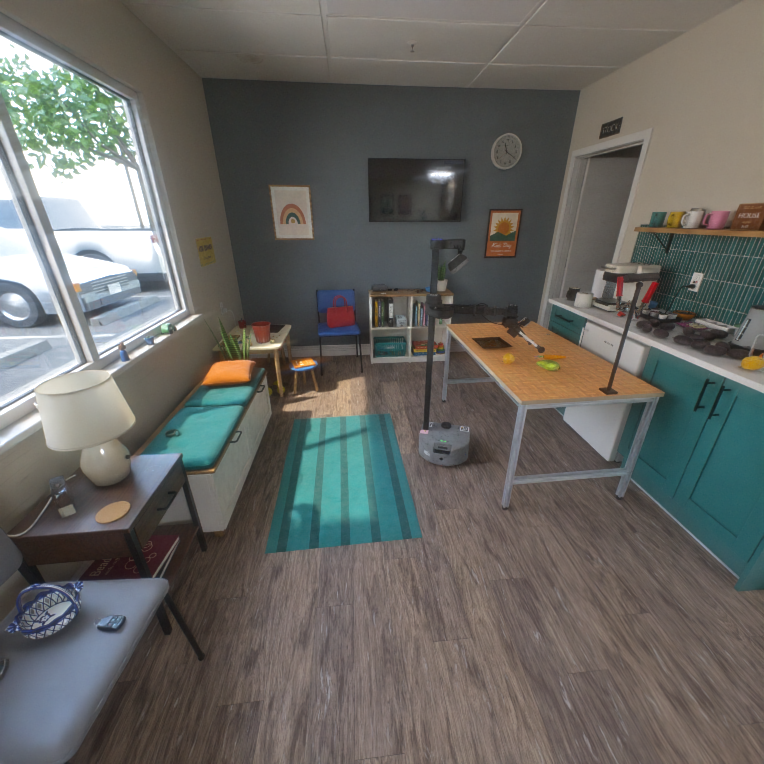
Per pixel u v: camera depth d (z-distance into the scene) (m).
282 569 1.702
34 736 0.821
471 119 3.440
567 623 1.483
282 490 2.180
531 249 4.002
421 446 2.425
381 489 2.189
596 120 3.229
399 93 3.303
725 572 1.701
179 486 1.546
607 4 2.043
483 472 2.343
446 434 2.460
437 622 1.482
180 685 1.290
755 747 1.154
